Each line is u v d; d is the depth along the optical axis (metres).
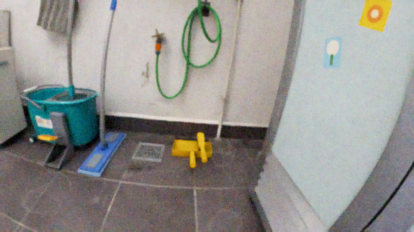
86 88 0.795
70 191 0.428
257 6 0.770
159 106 0.905
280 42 0.860
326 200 0.227
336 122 0.237
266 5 0.772
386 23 0.134
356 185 0.177
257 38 0.837
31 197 0.324
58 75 0.729
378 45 0.154
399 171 0.113
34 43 0.616
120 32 0.723
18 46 0.583
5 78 0.424
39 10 0.506
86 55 0.729
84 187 0.469
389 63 0.140
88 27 0.675
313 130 0.293
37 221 0.267
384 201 0.122
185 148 0.853
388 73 0.143
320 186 0.250
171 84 0.869
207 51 0.831
